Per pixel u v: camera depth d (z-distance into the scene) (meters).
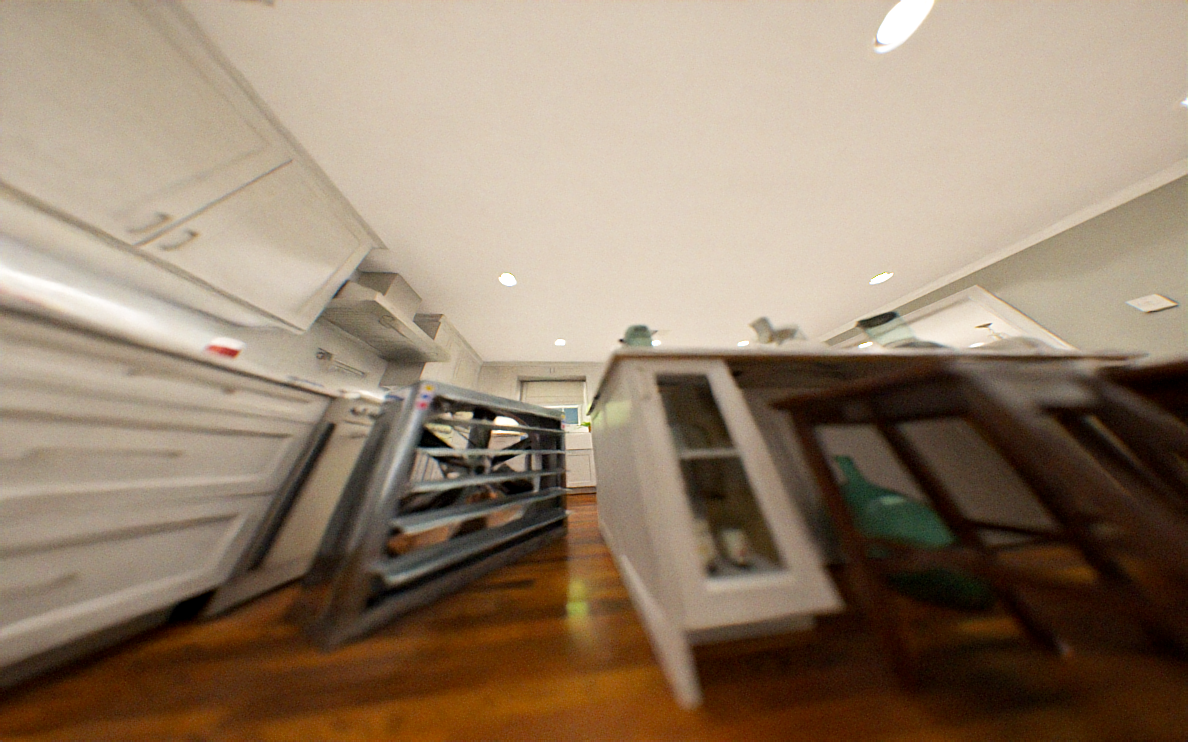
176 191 0.755
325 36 0.821
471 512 0.779
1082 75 0.991
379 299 1.315
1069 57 0.942
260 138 0.976
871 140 1.170
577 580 0.735
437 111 1.007
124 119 0.671
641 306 2.383
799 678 0.388
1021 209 1.559
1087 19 0.858
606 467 1.005
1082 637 0.441
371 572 0.576
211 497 0.625
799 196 1.414
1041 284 1.747
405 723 0.348
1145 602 0.224
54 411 0.435
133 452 0.495
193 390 0.603
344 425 0.929
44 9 0.570
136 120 0.690
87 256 0.717
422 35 0.828
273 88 0.926
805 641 0.461
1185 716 0.312
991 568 0.303
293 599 0.702
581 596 0.648
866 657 0.421
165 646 0.531
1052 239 1.704
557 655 0.456
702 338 3.108
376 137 1.077
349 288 1.316
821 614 0.534
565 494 1.288
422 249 1.644
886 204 1.485
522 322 2.561
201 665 0.473
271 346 1.233
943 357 0.825
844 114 1.074
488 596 0.670
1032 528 0.420
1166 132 1.193
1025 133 1.171
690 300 2.326
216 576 0.630
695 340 3.154
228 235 0.876
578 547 1.009
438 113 1.013
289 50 0.845
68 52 0.596
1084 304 1.604
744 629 0.471
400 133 1.068
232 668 0.462
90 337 0.469
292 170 1.083
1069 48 0.920
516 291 2.091
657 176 1.279
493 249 1.670
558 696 0.377
